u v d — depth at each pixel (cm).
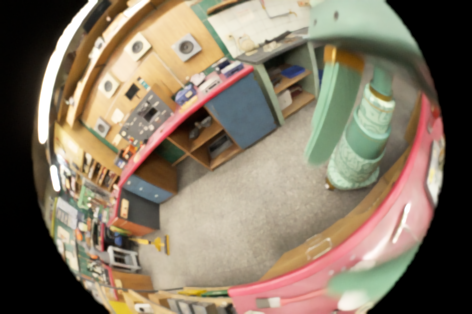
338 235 32.8
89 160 103.3
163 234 145.1
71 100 46.7
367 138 37.1
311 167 107.7
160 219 165.2
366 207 56.0
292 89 151.3
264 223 101.3
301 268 18.1
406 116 51.6
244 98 109.8
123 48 70.7
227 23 99.0
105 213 110.7
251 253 89.2
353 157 49.8
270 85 112.1
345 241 16.5
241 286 20.7
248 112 121.1
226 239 107.2
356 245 13.7
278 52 87.1
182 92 112.5
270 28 112.7
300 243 76.4
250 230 103.1
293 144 130.7
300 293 13.1
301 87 150.4
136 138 116.0
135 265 111.8
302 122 139.2
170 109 113.0
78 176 105.9
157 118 113.1
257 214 109.3
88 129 100.5
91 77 59.2
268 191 117.1
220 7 79.4
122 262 131.5
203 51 114.7
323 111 6.4
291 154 125.9
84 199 82.3
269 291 16.7
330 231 50.6
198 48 105.5
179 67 117.8
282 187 112.4
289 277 17.5
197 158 143.7
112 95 96.6
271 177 123.6
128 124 102.0
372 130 34.1
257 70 100.3
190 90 105.9
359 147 44.1
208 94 95.4
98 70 65.3
